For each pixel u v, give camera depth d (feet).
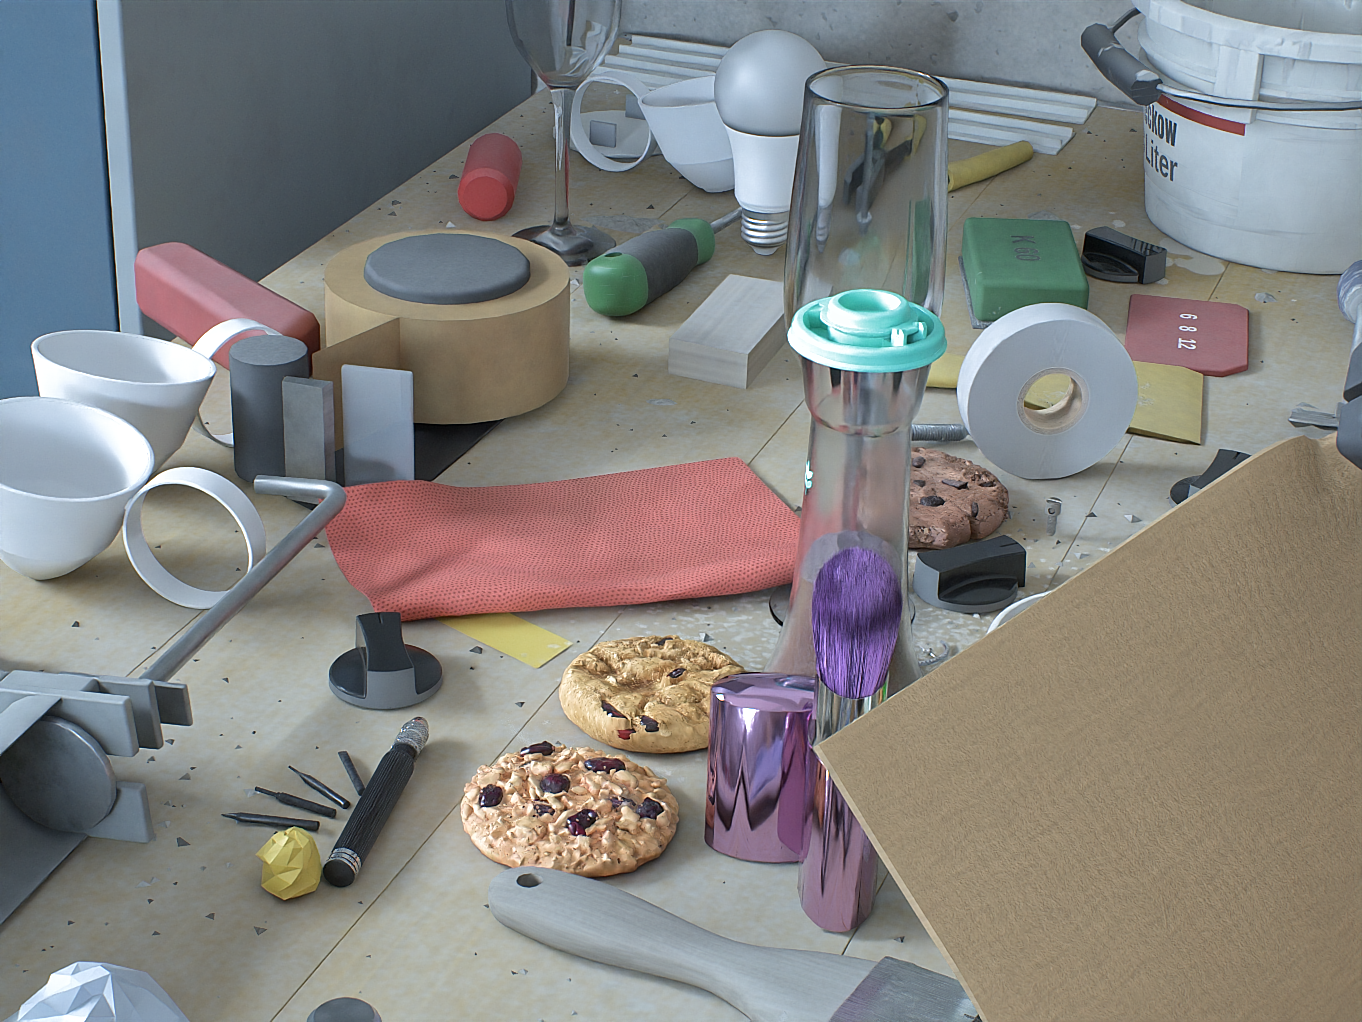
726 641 3.336
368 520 3.556
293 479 3.490
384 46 5.157
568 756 3.000
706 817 2.906
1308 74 4.353
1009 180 4.942
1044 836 2.288
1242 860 2.362
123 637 3.296
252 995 2.656
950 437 3.871
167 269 4.103
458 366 3.792
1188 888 2.329
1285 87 4.373
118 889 2.813
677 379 4.066
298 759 3.055
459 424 3.878
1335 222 4.489
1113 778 2.328
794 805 2.860
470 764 3.057
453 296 3.806
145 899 2.798
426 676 3.191
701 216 4.716
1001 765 2.291
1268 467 2.444
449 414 3.824
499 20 5.651
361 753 3.071
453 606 3.337
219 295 4.004
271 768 3.036
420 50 5.313
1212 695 2.390
